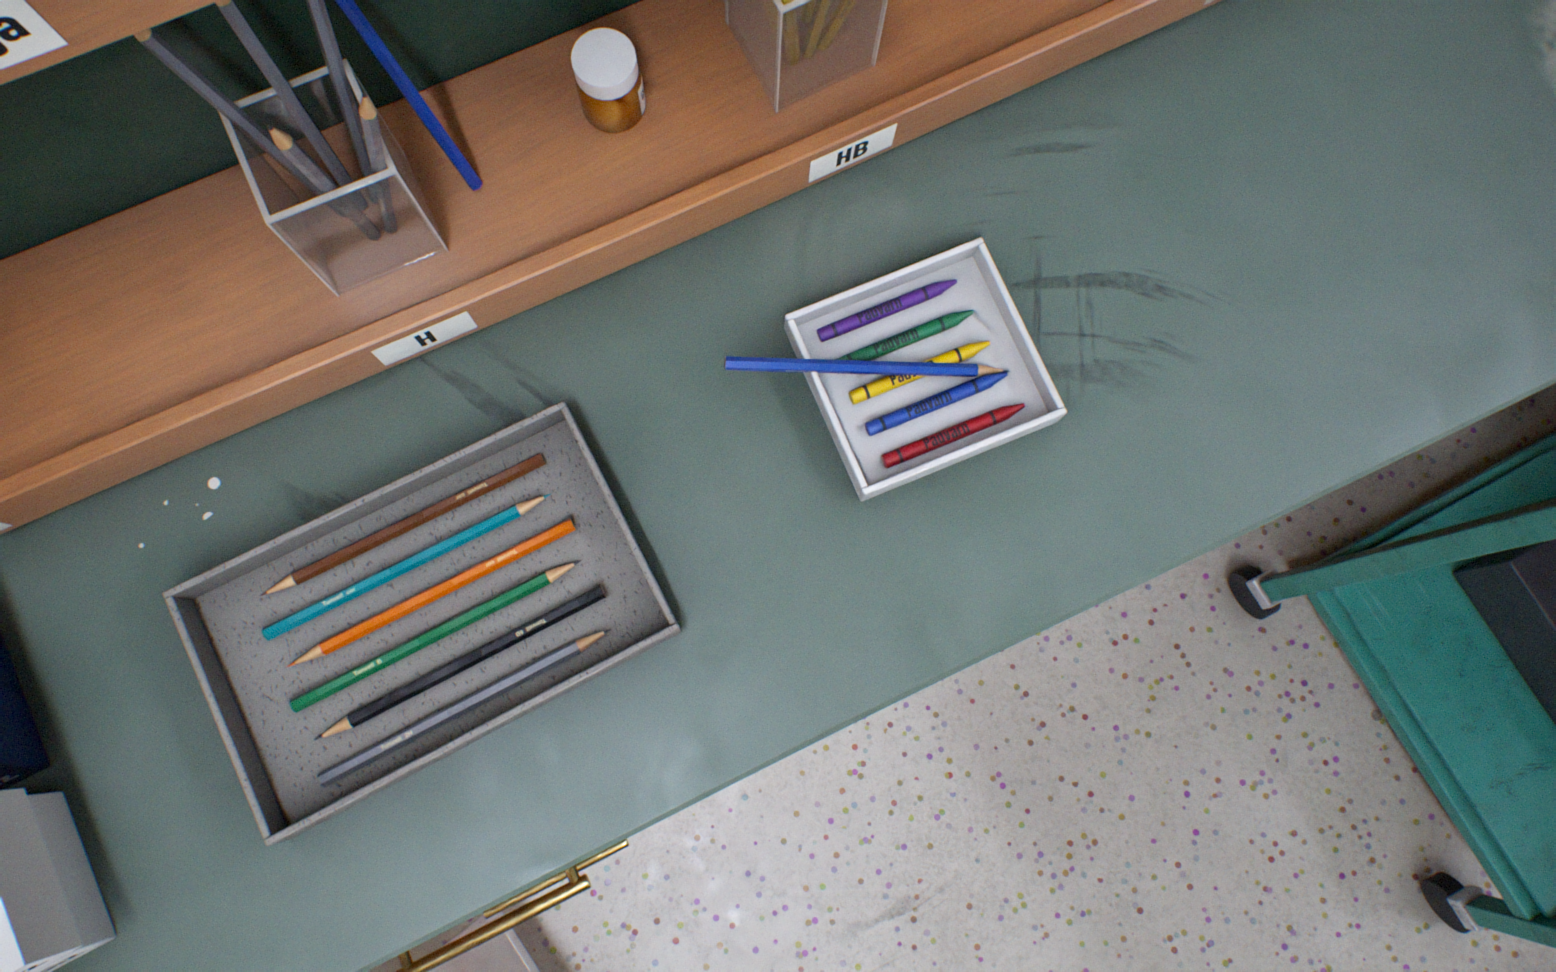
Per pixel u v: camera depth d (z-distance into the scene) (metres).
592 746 0.626
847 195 0.699
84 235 0.649
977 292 0.682
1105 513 0.658
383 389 0.668
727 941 1.431
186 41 0.560
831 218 0.696
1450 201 0.703
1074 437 0.668
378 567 0.642
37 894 0.545
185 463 0.657
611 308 0.681
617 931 1.432
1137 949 1.436
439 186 0.659
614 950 1.427
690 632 0.640
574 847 0.614
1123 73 0.719
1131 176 0.704
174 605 0.612
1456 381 0.678
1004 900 1.446
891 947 1.432
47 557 0.645
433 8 0.615
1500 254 0.696
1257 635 1.523
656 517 0.654
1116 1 0.677
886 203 0.698
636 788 0.621
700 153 0.666
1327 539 1.552
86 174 0.614
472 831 0.615
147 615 0.638
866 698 0.633
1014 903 1.446
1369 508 1.562
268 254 0.648
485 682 0.628
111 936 0.597
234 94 0.608
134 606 0.639
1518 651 1.280
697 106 0.672
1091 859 1.458
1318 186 0.704
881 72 0.678
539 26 0.667
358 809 0.617
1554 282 0.692
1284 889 1.454
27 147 0.577
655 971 1.423
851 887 1.447
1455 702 1.290
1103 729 1.493
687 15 0.685
